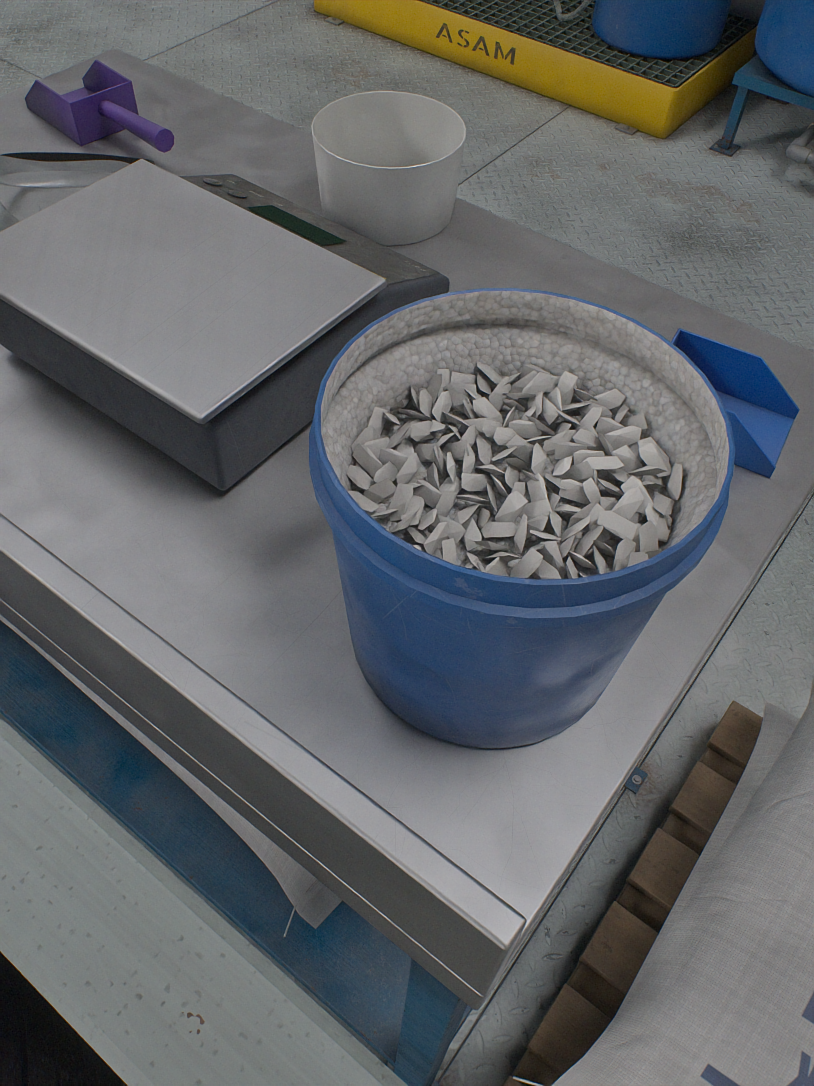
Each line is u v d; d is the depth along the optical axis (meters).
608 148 2.587
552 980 1.197
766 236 2.326
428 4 2.831
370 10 2.972
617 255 2.253
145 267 0.676
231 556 0.629
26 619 0.586
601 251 2.262
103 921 0.222
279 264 0.683
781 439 0.716
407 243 0.872
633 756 0.544
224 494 0.665
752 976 0.778
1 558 0.516
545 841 0.509
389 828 0.410
